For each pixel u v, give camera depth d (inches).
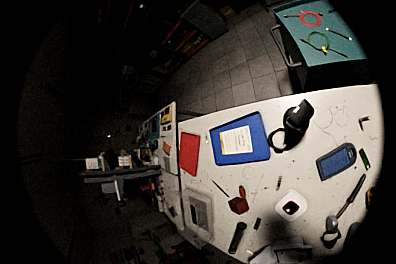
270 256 7.87
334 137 6.15
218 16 40.88
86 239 40.92
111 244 60.83
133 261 44.73
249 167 15.12
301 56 8.33
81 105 82.70
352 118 4.03
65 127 57.92
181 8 32.17
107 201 95.33
